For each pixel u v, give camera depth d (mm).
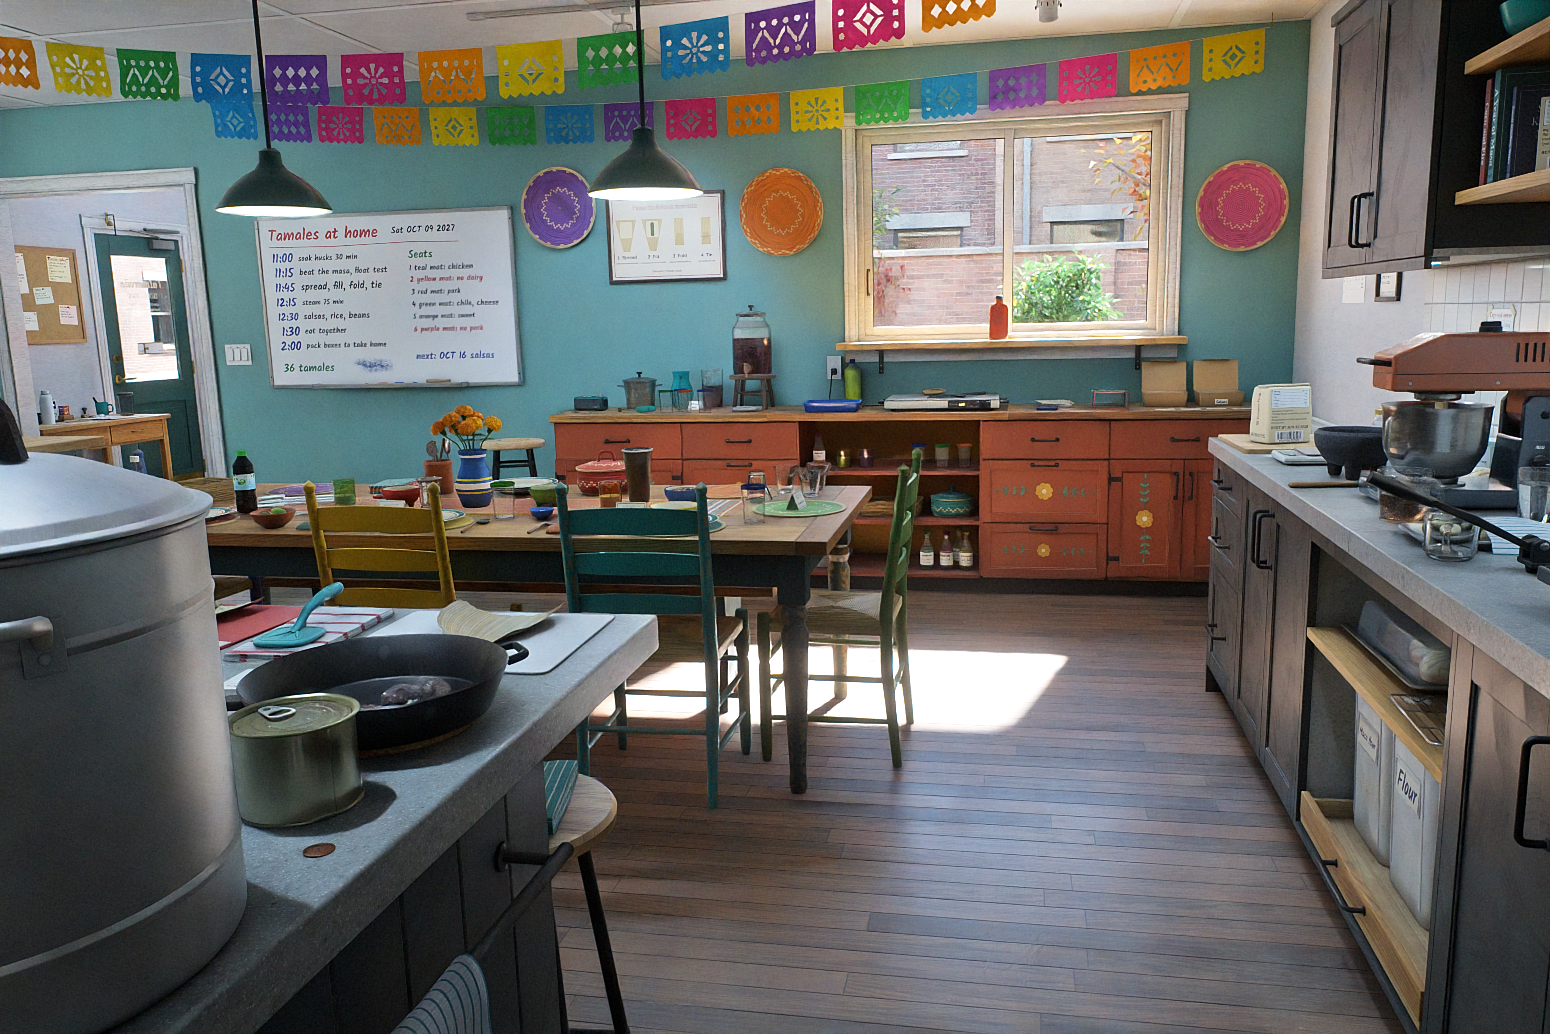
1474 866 1719
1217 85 5365
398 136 6019
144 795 683
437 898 1063
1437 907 1847
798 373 5981
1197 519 5271
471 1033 960
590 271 6097
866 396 5934
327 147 6257
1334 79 3633
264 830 945
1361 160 3365
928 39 5462
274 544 3388
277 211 3893
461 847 1108
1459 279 3438
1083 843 2934
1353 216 3439
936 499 5578
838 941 2504
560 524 3103
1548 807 1470
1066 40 5455
